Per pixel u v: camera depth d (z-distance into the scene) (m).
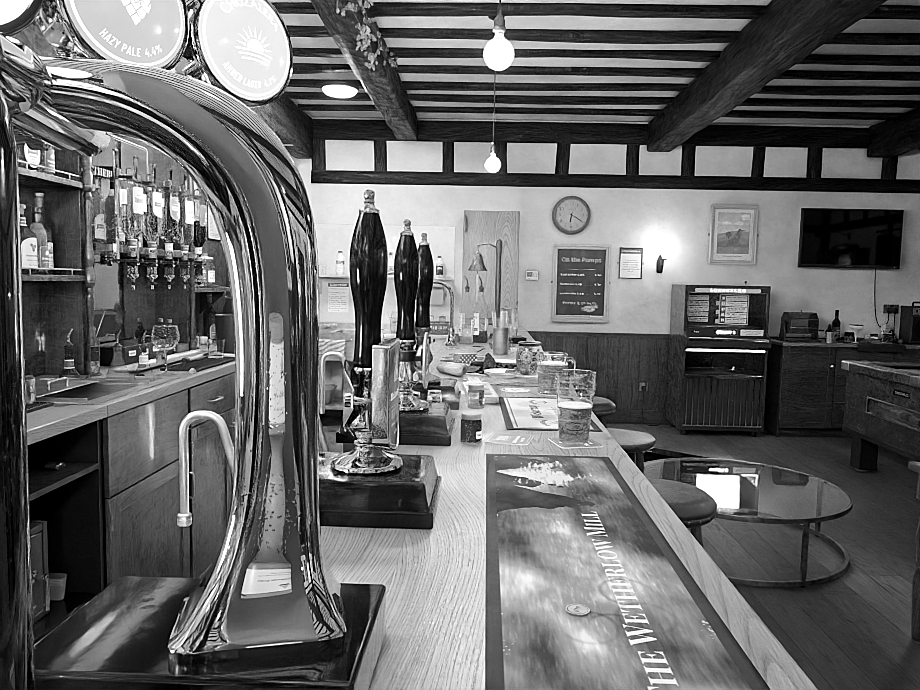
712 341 6.481
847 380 5.567
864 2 3.254
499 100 6.049
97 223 3.007
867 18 4.061
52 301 2.798
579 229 6.956
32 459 2.209
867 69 5.126
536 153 6.983
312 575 0.562
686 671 0.619
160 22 0.558
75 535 2.226
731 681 0.604
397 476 1.005
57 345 2.813
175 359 3.390
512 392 2.171
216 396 3.111
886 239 6.851
